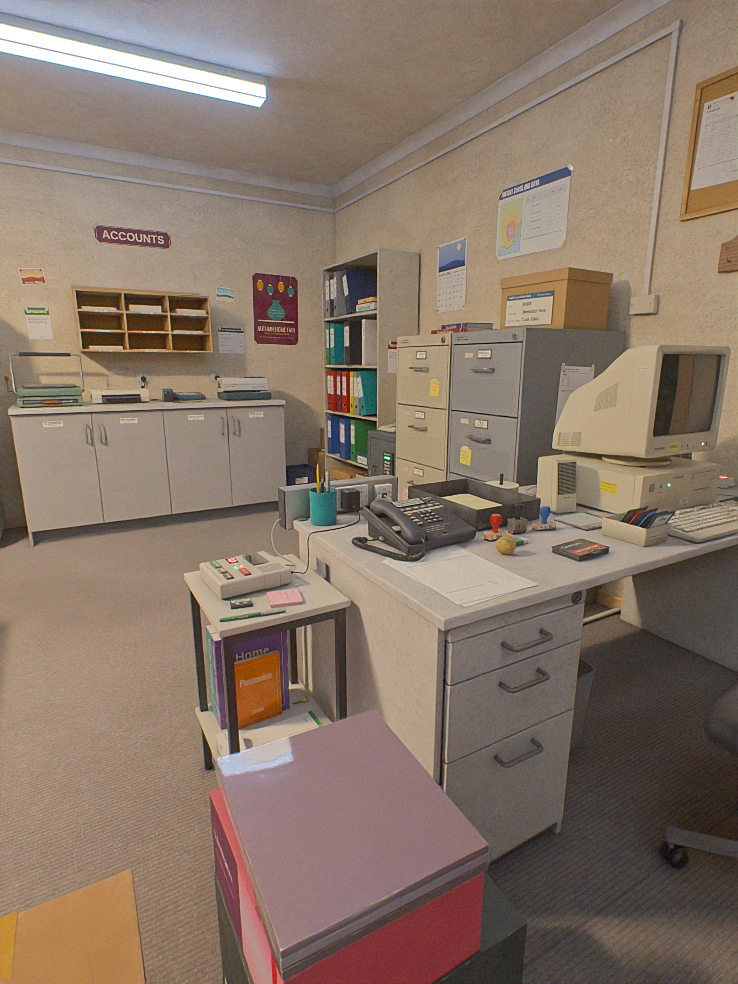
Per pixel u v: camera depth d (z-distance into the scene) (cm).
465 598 108.5
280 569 138.6
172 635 240.7
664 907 120.7
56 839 137.6
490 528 154.6
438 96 301.7
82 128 343.9
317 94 299.7
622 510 165.8
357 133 350.6
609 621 254.5
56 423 347.1
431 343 267.5
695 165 210.3
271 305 458.3
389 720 125.7
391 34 244.9
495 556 132.7
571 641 122.7
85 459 359.7
